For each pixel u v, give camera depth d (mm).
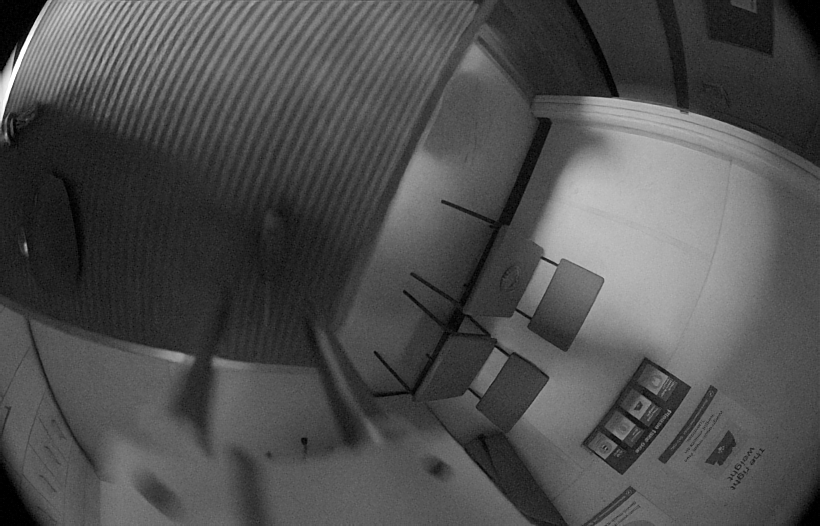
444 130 1205
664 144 895
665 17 680
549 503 904
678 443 606
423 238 1415
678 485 506
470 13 243
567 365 1169
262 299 269
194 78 138
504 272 1167
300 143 228
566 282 1191
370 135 263
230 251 229
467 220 1541
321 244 286
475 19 256
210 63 140
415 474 52
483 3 247
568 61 1465
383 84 243
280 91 193
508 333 1481
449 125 1206
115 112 98
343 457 50
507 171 1564
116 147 114
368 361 1566
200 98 151
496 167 1497
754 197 485
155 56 100
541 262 1415
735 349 520
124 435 695
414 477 51
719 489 311
